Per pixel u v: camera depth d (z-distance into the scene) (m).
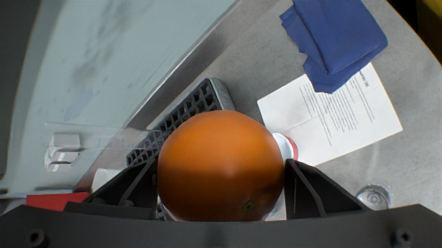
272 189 0.104
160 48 0.531
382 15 0.363
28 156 0.677
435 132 0.300
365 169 0.368
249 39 0.550
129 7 0.407
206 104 0.551
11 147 0.597
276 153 0.107
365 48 0.360
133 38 0.475
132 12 0.419
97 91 0.568
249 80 0.540
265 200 0.103
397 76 0.345
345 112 0.399
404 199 0.320
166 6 0.438
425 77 0.315
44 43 0.386
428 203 0.294
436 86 0.303
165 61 0.575
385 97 0.356
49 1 0.324
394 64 0.349
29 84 0.447
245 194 0.093
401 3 0.690
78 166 0.881
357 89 0.388
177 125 0.622
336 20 0.402
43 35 0.371
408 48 0.334
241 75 0.556
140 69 0.565
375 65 0.370
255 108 0.523
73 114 0.603
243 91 0.548
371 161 0.363
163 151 0.104
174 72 0.598
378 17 0.368
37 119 0.553
